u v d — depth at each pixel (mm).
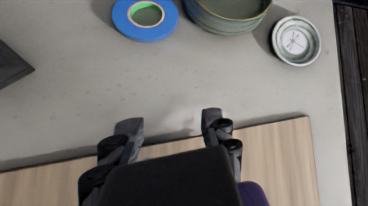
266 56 410
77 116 270
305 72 440
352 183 1339
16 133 243
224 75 365
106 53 300
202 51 359
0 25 260
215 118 160
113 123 284
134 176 66
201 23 341
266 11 354
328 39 491
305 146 386
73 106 271
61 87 270
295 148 376
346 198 408
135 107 299
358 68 1617
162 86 320
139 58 316
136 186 63
